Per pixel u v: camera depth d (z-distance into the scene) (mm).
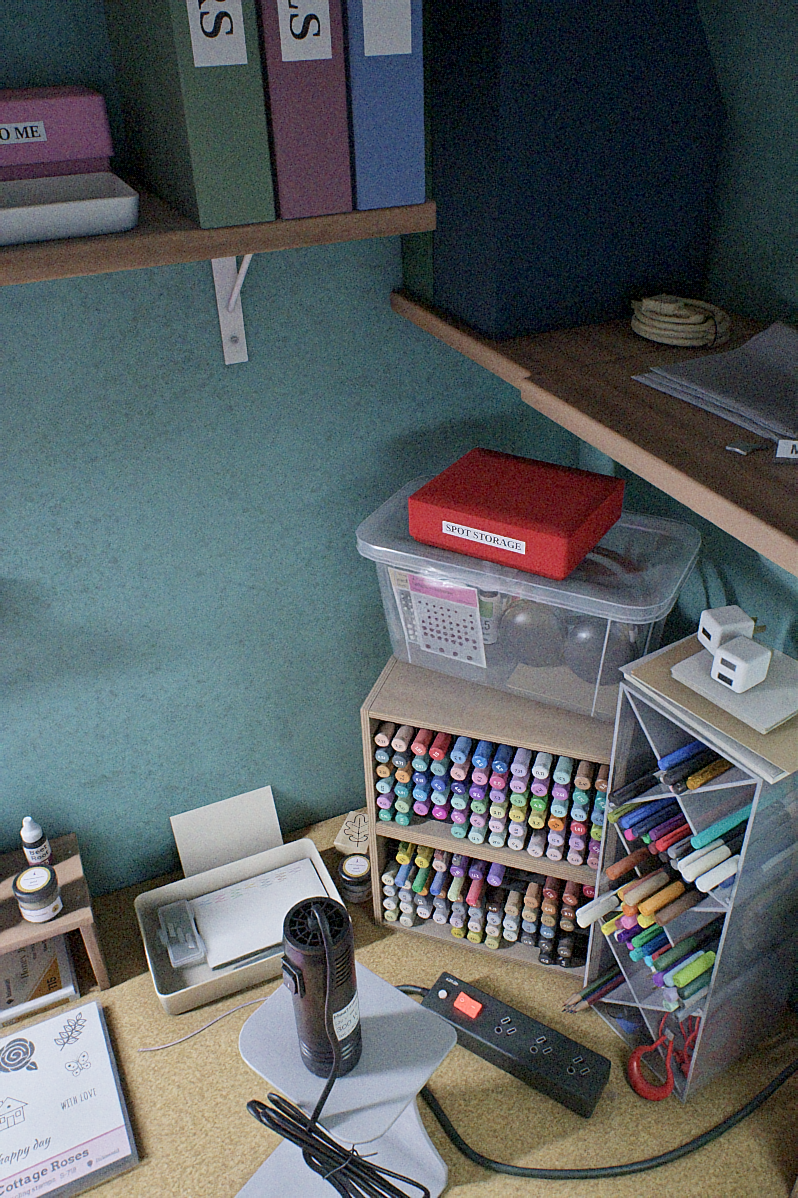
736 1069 957
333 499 1026
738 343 765
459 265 811
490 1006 987
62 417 867
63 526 918
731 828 783
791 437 601
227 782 1164
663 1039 926
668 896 819
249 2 553
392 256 918
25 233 579
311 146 606
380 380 979
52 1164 885
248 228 619
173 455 928
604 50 704
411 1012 786
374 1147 899
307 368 940
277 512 1006
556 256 772
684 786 763
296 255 880
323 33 577
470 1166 886
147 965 1081
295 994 694
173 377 890
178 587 1002
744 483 554
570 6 678
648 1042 978
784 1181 867
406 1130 866
